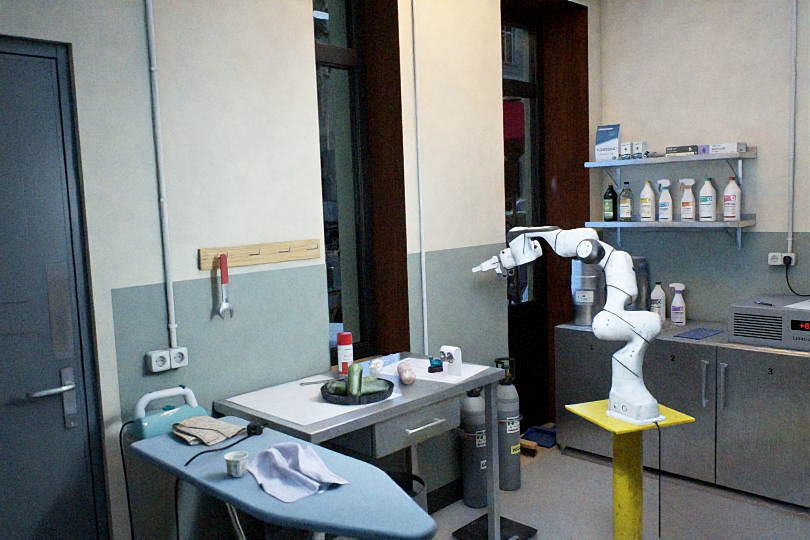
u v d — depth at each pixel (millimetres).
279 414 2441
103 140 2315
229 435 2205
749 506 3540
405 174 3336
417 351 3453
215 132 2608
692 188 4258
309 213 2938
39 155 2208
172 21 2467
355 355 3473
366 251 3493
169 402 2526
